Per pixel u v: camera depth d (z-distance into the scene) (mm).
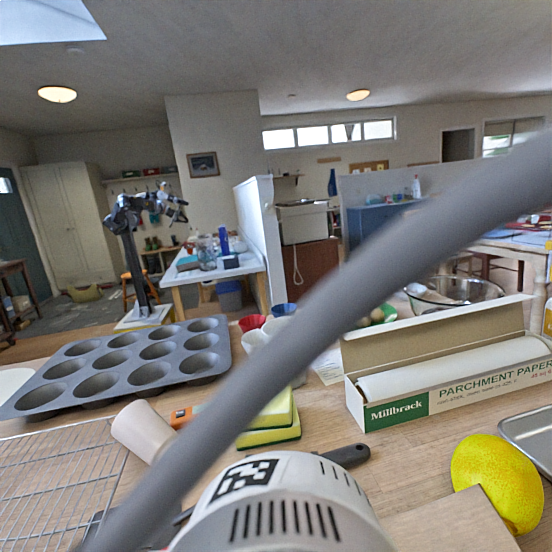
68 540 318
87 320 3624
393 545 83
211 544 69
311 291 2329
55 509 355
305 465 120
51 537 322
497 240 1941
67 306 4287
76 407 543
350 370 453
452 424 406
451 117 6332
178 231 5716
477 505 260
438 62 3881
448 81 4778
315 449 395
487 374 430
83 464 416
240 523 73
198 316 3330
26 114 3908
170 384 523
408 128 6193
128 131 5187
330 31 2751
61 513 328
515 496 253
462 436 386
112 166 5254
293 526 70
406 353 469
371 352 458
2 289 3749
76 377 579
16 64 2630
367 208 4089
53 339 3177
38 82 3040
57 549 309
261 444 406
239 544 66
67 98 3303
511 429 373
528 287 2990
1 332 3076
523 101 6595
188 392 548
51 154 5032
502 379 438
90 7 2026
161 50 2717
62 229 4775
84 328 3381
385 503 318
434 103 6189
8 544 313
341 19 2571
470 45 3458
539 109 6720
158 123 5139
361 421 411
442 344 480
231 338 737
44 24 2327
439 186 4746
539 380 455
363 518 82
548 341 469
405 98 5517
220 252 2731
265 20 2446
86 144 5103
